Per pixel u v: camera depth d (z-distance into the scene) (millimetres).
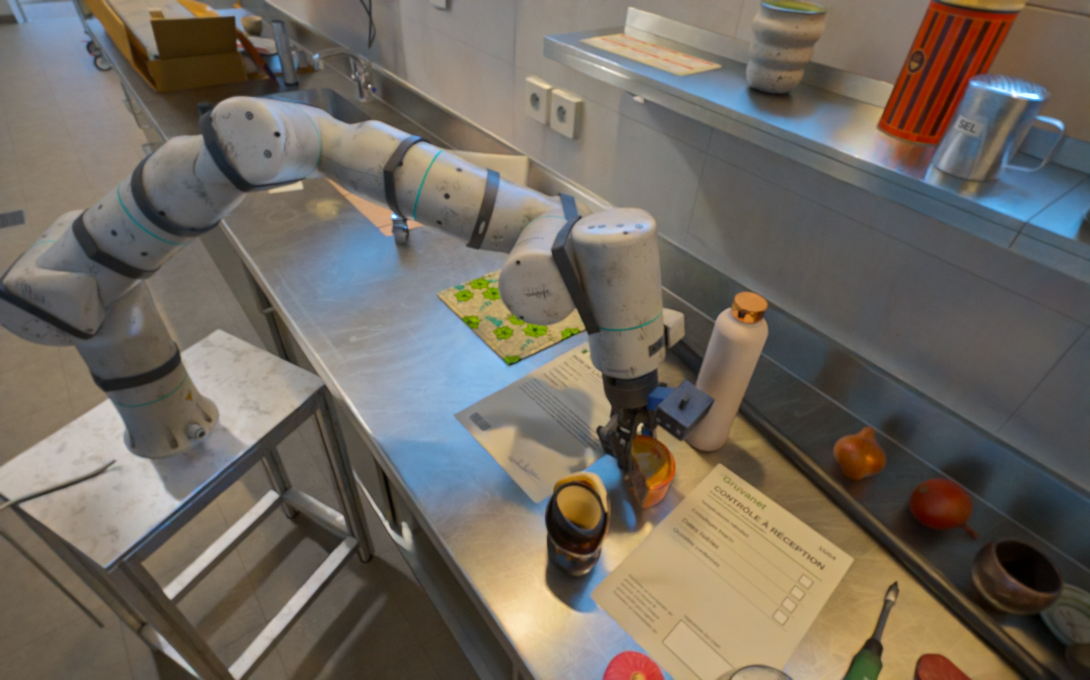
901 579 751
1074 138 636
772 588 730
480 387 972
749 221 1017
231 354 1255
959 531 811
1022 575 728
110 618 1504
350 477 1414
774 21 730
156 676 1408
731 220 1047
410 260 1253
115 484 994
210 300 2532
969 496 779
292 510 1726
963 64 618
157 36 1807
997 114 564
